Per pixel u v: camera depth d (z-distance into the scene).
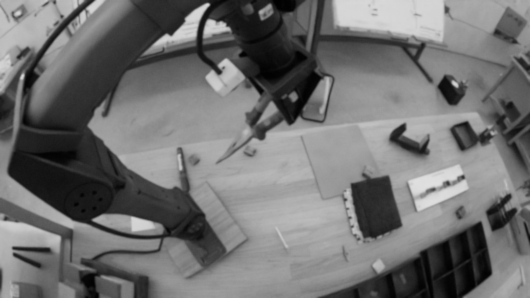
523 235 0.355
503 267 0.356
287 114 0.324
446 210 0.503
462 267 0.399
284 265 0.475
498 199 0.441
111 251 0.473
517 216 0.398
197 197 0.546
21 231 0.453
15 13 0.981
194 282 0.455
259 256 0.488
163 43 1.492
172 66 2.197
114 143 1.722
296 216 0.535
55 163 0.111
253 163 0.610
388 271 0.422
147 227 0.521
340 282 0.444
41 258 0.418
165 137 1.729
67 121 0.114
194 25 1.459
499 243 0.404
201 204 0.537
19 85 0.098
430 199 0.520
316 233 0.511
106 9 0.097
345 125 0.666
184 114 1.840
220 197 0.565
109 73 0.123
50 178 0.111
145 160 0.623
